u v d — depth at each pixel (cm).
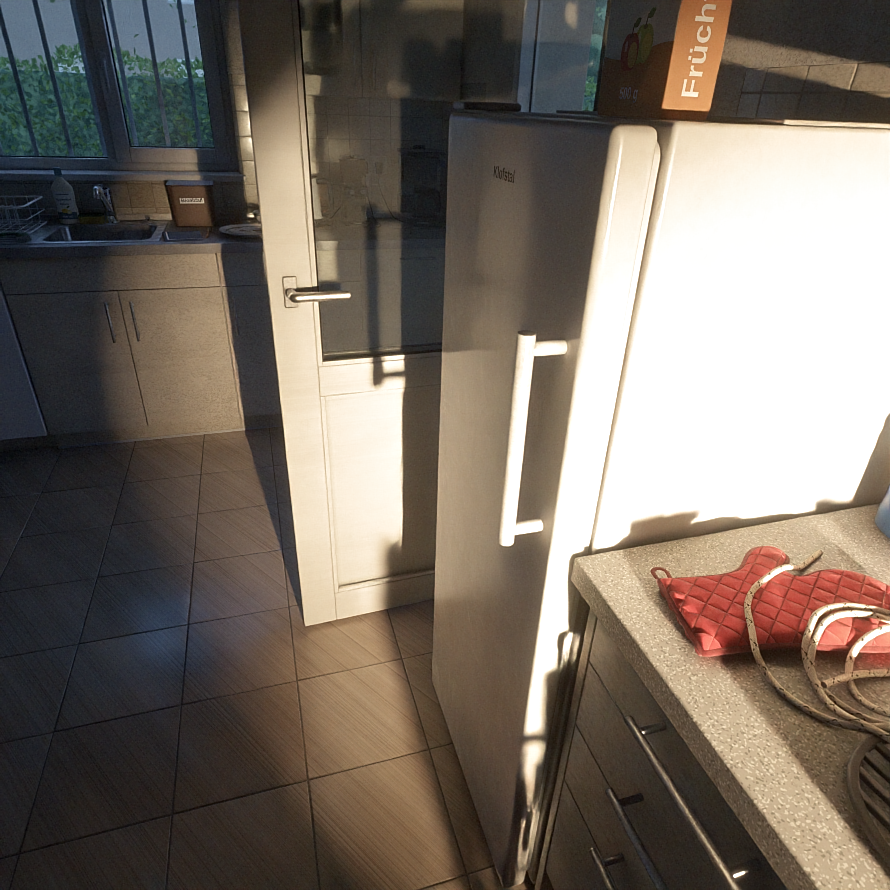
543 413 80.6
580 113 99.9
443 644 150.9
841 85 104.4
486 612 114.3
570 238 68.6
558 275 72.3
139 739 156.2
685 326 71.3
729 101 128.3
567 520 80.6
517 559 95.7
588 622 89.7
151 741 155.9
